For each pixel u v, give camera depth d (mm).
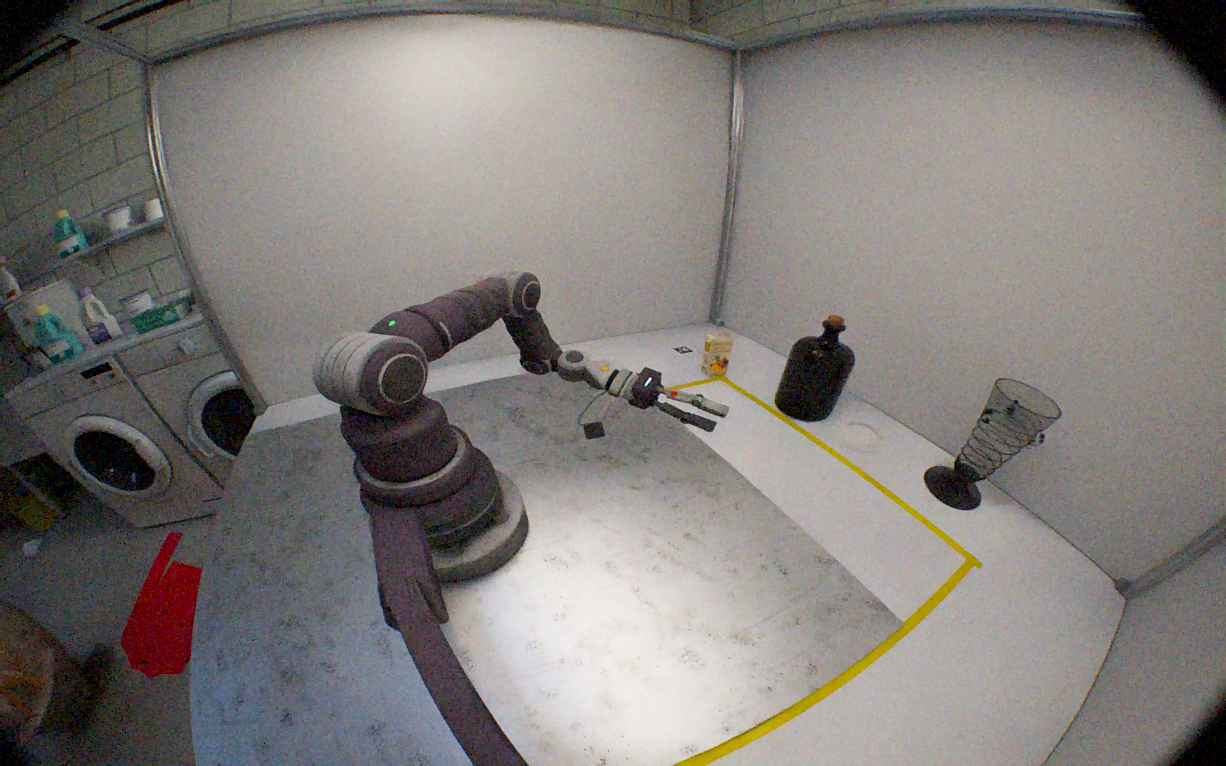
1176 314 146
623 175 657
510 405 635
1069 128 161
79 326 889
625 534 409
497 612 320
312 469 487
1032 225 285
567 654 283
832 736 194
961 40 186
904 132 371
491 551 342
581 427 582
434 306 291
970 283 409
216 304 495
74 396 635
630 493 464
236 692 190
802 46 396
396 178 509
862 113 408
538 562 375
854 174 494
